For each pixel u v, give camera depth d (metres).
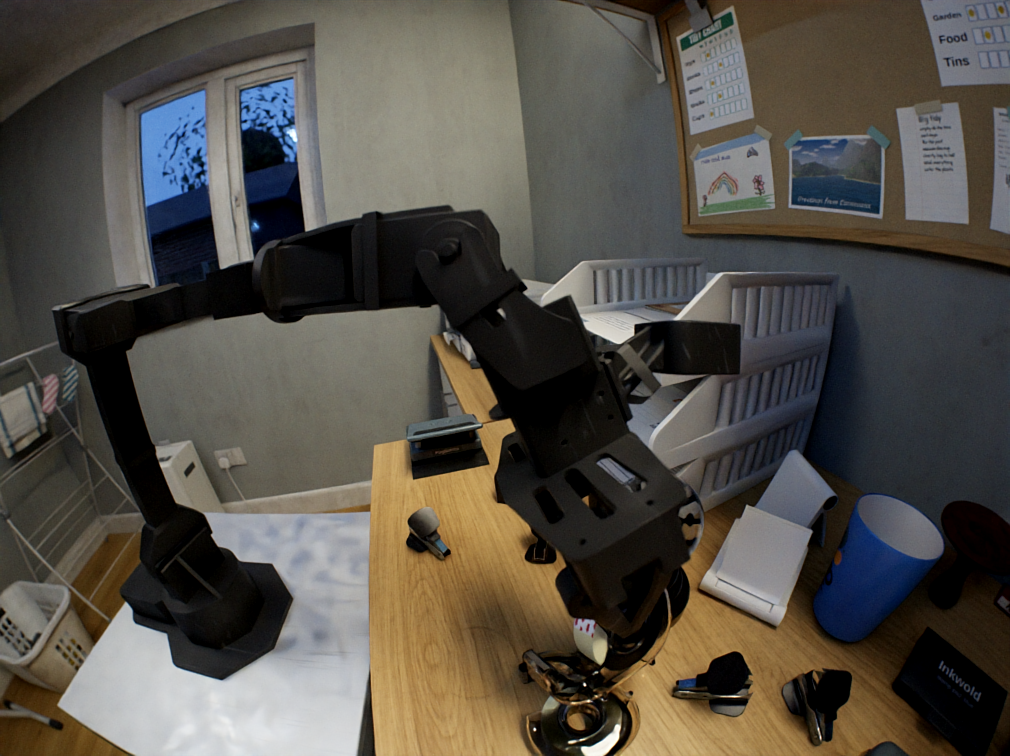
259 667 0.296
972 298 0.163
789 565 0.218
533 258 1.418
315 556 0.485
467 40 1.039
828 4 0.174
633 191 0.736
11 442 0.640
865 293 0.304
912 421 0.257
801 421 0.381
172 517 0.296
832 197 0.306
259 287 0.147
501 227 1.343
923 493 0.237
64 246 0.799
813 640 0.184
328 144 1.065
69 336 0.150
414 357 1.423
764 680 0.172
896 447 0.280
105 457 1.123
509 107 1.181
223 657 0.290
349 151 1.096
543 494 0.170
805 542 0.213
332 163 1.095
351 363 1.361
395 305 0.141
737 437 0.337
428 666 0.238
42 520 0.784
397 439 1.518
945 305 0.199
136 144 0.907
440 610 0.293
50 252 0.773
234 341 1.196
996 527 0.108
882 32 0.137
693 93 0.463
